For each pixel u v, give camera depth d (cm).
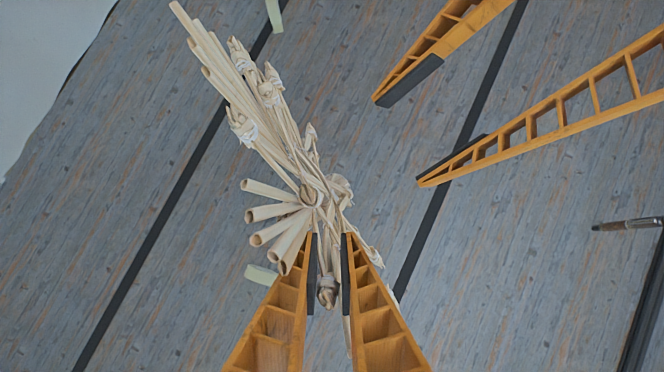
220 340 61.7
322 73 70.2
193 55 72.4
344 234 12.8
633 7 69.5
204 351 61.4
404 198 64.7
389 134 67.1
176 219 66.1
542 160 64.8
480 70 68.7
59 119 71.2
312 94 69.5
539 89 67.3
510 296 60.6
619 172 63.7
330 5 73.0
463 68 68.9
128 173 68.3
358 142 67.2
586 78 11.0
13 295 65.0
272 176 66.7
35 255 66.2
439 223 63.6
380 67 69.8
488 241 62.5
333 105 68.8
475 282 61.4
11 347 63.2
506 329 59.7
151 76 72.0
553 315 59.7
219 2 74.4
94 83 72.3
